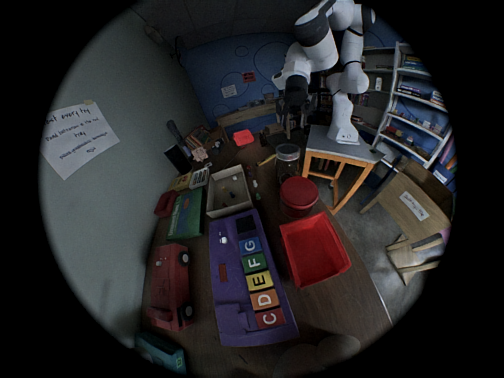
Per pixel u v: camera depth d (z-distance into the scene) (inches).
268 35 37.47
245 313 3.65
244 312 3.72
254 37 38.34
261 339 2.13
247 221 9.51
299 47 6.43
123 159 10.23
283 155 9.84
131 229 8.81
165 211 13.47
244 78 61.03
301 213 8.83
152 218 13.34
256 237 7.98
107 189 6.92
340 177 42.16
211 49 40.64
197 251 9.48
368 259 15.53
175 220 12.24
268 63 54.41
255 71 58.20
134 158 12.53
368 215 24.88
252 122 88.41
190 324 3.20
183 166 21.98
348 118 14.26
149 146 16.72
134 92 11.69
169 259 7.04
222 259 7.29
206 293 5.99
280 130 81.93
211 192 14.81
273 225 10.03
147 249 9.83
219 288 5.44
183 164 21.83
